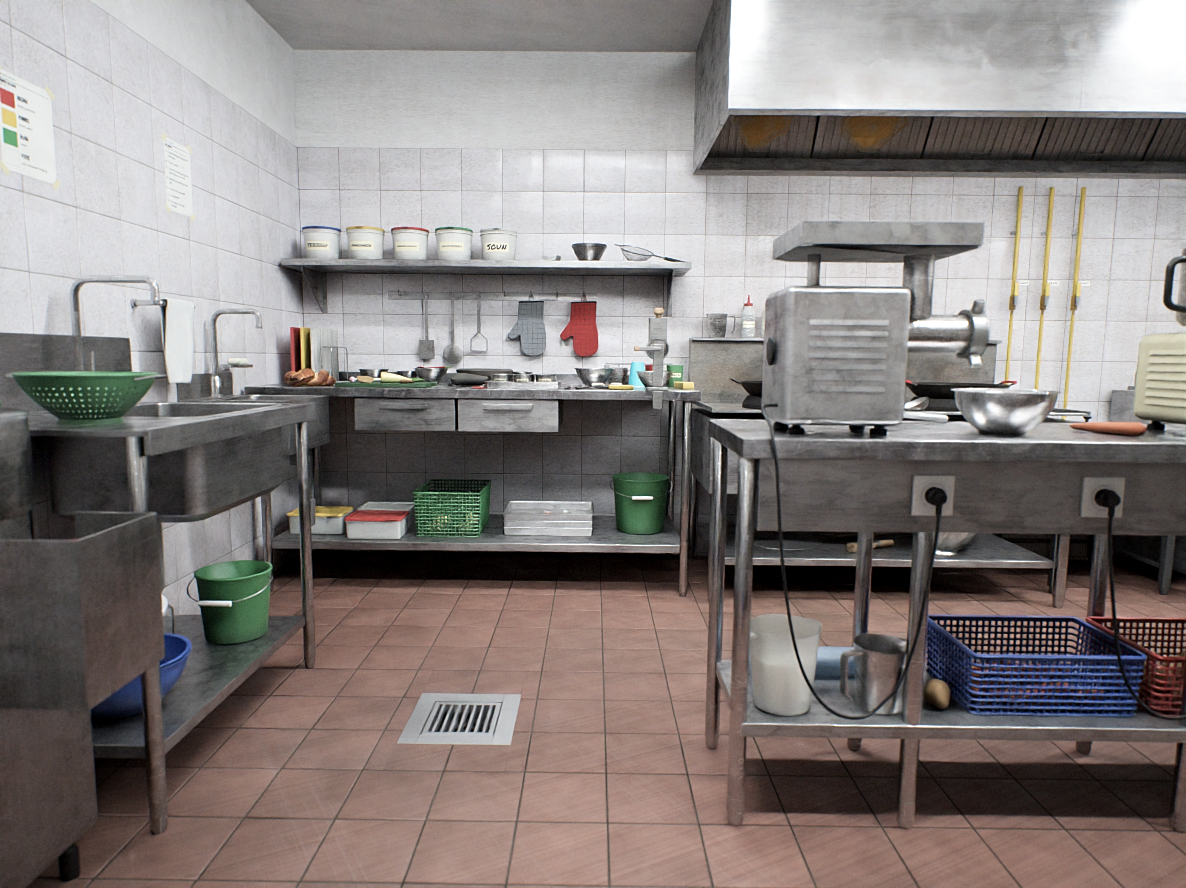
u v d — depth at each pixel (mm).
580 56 3640
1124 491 1551
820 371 1517
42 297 2002
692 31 3401
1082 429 1680
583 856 1549
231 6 3025
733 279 3755
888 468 1549
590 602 3154
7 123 1875
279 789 1776
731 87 2696
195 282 2768
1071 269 3736
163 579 2140
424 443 3866
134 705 1705
